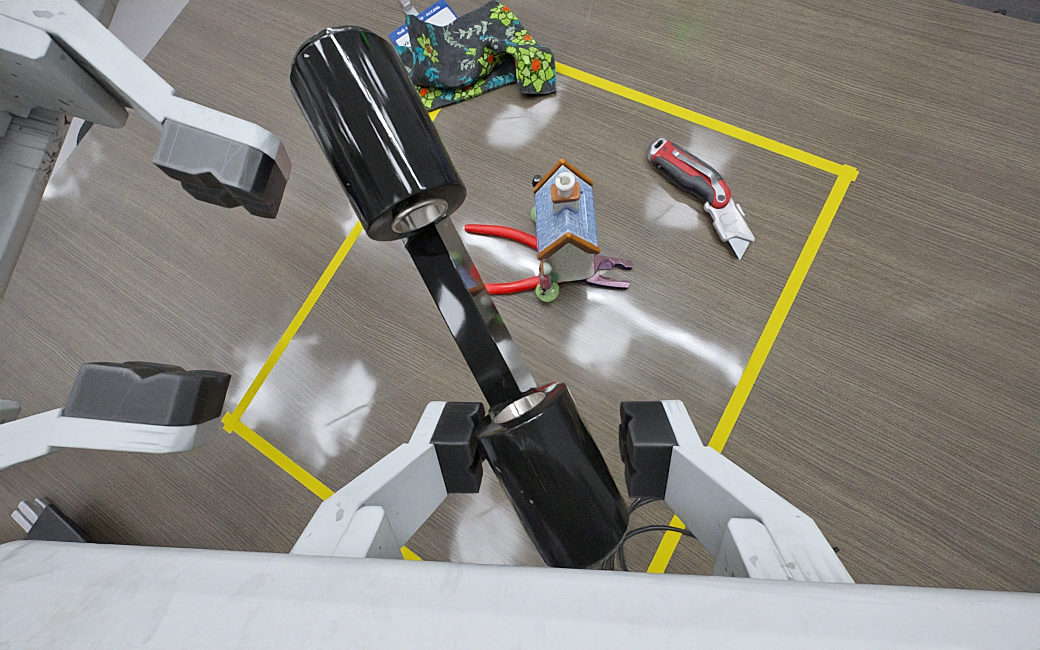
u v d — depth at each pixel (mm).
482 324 97
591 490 76
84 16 65
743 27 438
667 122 426
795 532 57
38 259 512
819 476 336
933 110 388
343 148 70
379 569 50
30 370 476
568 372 385
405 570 50
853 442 338
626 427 88
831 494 332
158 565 53
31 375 475
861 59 410
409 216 87
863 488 330
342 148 70
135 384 65
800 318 365
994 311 344
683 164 392
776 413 351
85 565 54
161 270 480
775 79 419
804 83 413
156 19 1879
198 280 469
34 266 510
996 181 366
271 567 52
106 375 63
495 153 448
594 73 452
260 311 448
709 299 381
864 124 395
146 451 64
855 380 348
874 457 334
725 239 378
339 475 396
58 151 81
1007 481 317
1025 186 362
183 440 68
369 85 69
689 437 77
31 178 76
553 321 398
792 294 370
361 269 441
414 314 421
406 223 86
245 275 462
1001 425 326
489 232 421
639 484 83
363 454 397
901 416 337
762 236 386
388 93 70
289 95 510
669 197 408
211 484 413
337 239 454
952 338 344
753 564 53
